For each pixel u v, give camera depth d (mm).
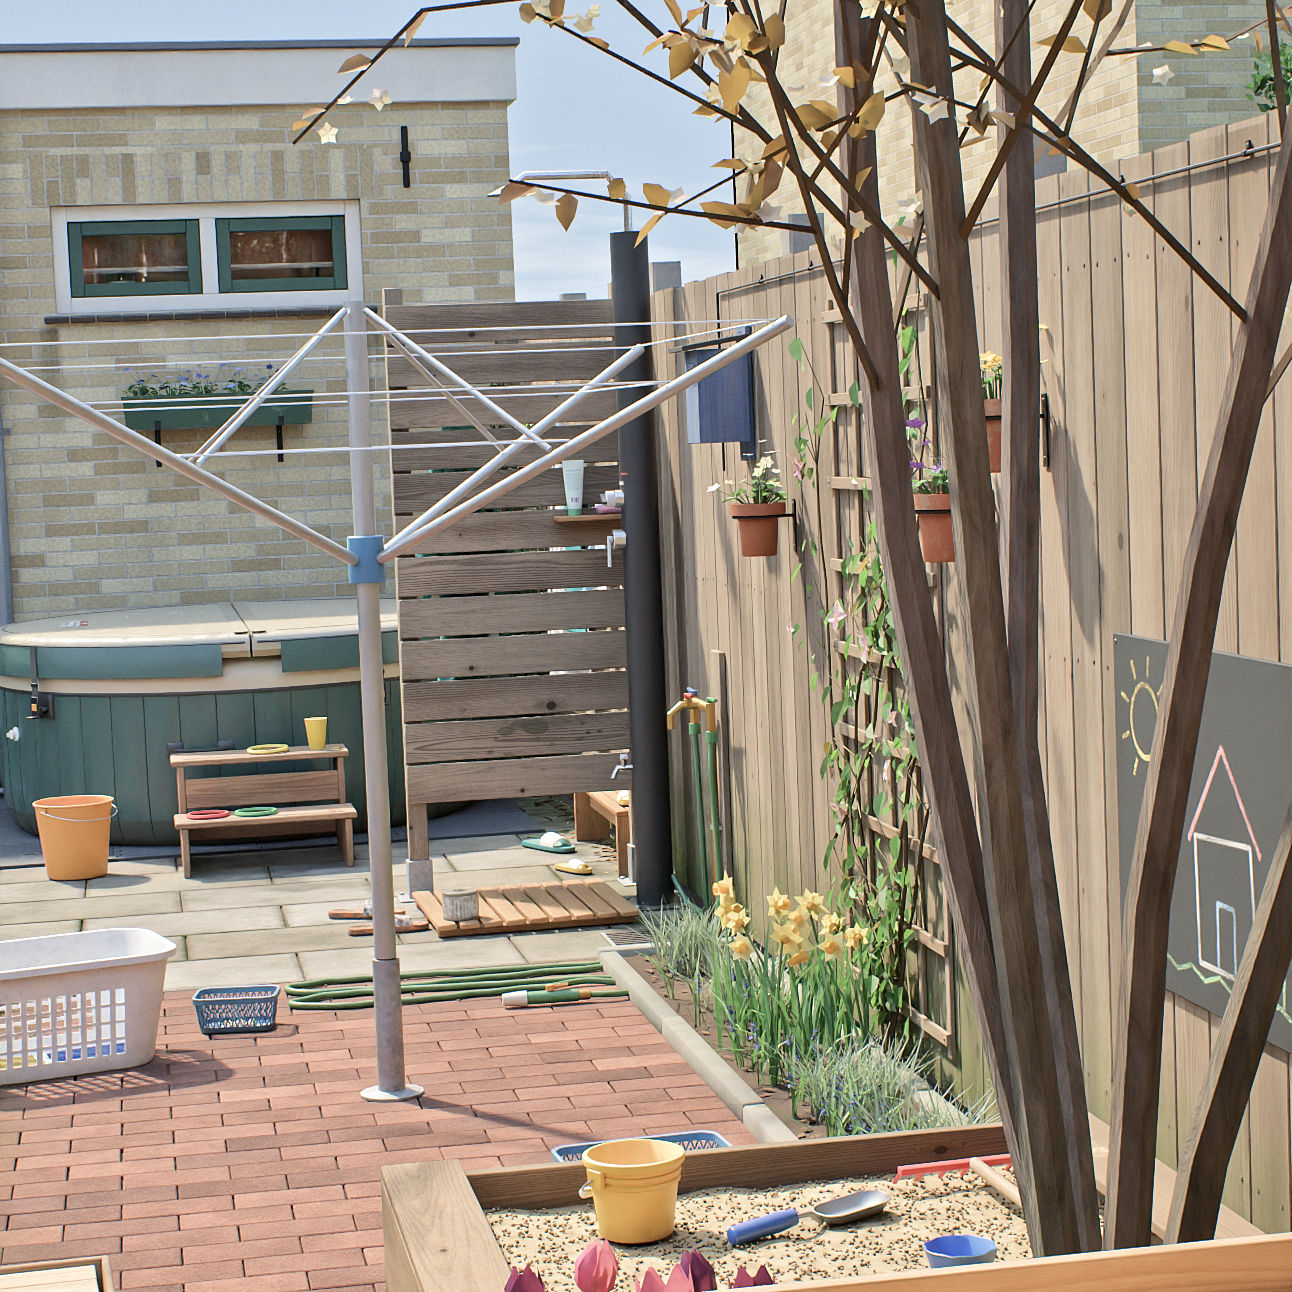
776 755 6914
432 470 8342
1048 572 4787
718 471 7409
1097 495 4533
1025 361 2948
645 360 7906
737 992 6322
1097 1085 4683
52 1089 6056
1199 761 4121
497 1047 6299
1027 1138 2735
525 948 7487
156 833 9549
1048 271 4701
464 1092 5915
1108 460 4467
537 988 6901
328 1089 5954
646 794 7998
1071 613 4690
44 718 9695
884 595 5536
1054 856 4838
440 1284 3787
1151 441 4274
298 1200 5097
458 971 7134
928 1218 4275
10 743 9922
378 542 5767
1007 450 2980
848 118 2525
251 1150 5476
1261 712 3883
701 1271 3140
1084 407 4564
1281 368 2636
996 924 2696
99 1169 5373
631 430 7912
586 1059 6141
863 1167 4546
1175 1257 2087
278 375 5880
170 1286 4607
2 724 10009
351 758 9620
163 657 9425
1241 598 3961
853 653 6034
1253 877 3943
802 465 6215
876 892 6038
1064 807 4771
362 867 9014
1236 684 3966
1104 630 4529
